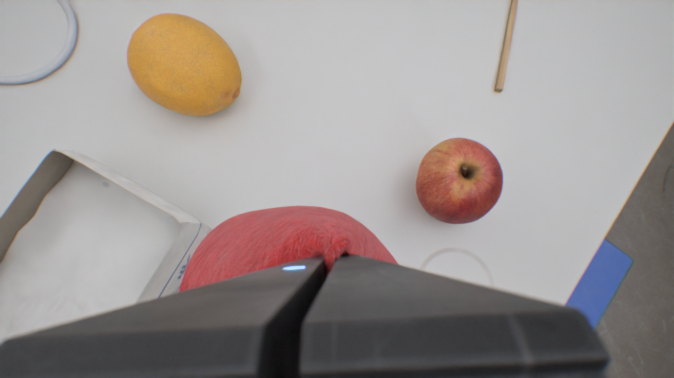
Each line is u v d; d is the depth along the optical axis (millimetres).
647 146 429
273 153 399
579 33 448
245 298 59
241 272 157
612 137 428
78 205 347
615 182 419
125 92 399
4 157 380
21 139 384
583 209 411
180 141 394
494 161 347
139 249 341
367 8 435
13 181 377
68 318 334
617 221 1199
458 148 345
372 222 394
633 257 1183
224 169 393
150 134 394
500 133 420
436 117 418
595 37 448
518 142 419
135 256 337
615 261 707
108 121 393
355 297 54
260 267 147
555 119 427
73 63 401
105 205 354
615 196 416
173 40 337
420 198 364
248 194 390
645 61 447
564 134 425
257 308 51
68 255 335
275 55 417
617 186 419
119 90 399
